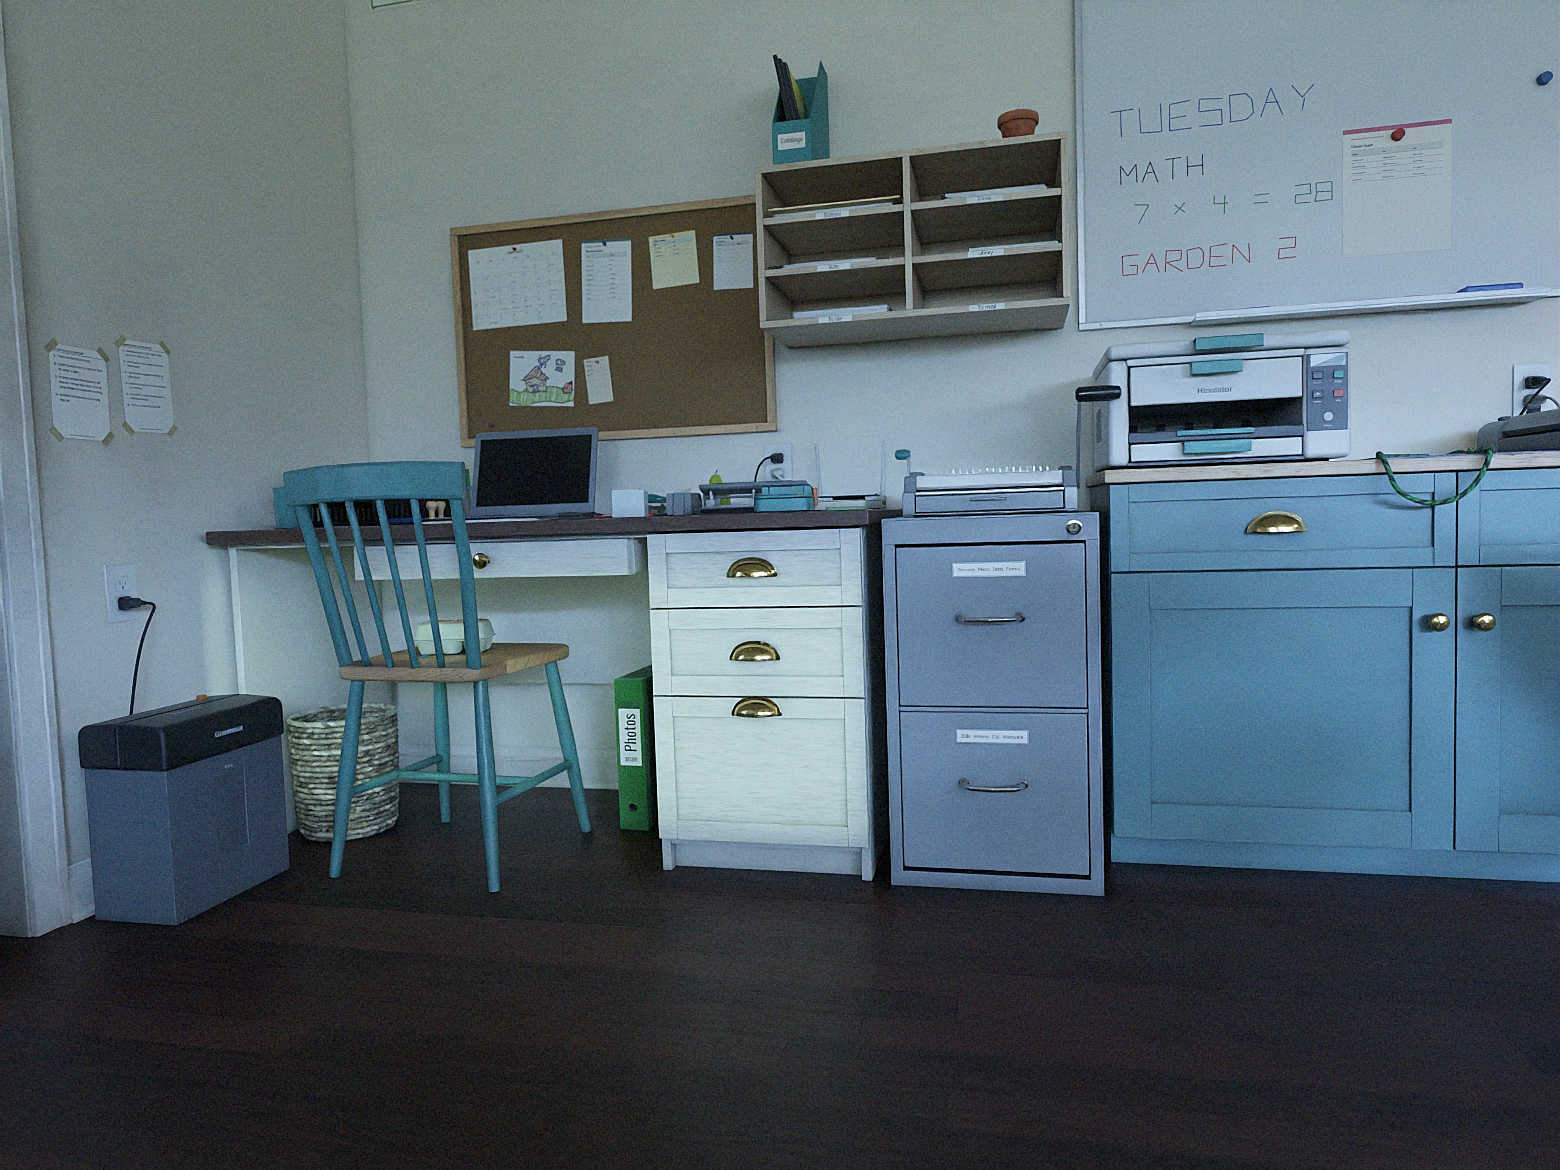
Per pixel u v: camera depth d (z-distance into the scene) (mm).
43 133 1915
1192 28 2302
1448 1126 1166
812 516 1932
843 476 2567
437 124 2762
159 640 2154
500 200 2734
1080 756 1875
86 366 1994
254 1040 1455
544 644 2346
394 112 2790
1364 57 2226
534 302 2719
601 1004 1528
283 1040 1452
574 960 1684
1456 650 1837
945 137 2454
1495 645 1820
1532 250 2176
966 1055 1352
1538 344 2195
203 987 1630
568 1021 1480
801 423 2583
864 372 2537
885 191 2424
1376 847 1943
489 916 1885
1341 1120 1184
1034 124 2214
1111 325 2380
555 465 2483
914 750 1947
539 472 2487
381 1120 1249
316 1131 1230
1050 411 2440
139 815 1893
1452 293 2161
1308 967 1571
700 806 2060
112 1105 1301
